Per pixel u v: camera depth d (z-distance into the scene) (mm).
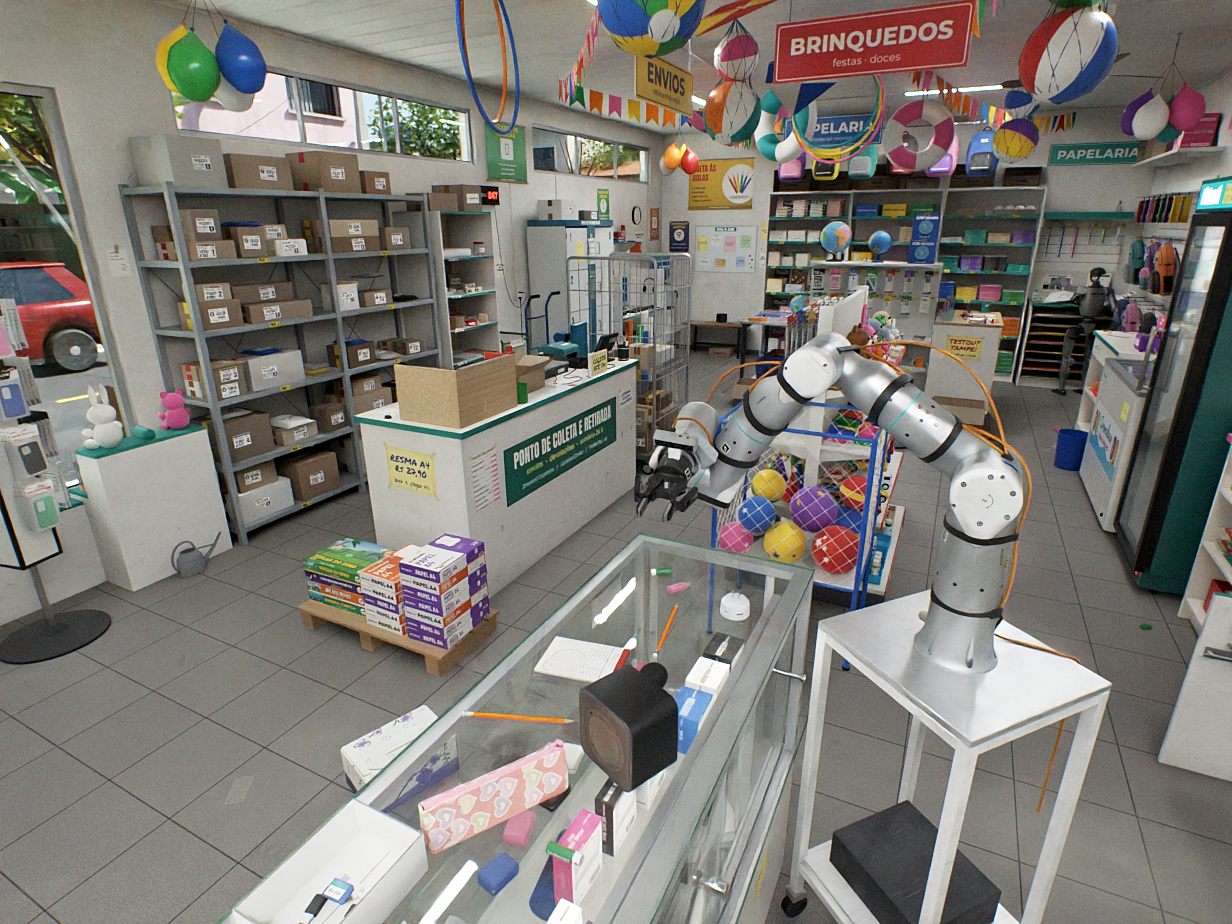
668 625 1316
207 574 3555
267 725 2473
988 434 1255
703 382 7765
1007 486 1173
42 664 2821
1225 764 2082
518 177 6327
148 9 3394
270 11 3661
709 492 1555
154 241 3586
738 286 9183
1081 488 4611
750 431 1434
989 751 2325
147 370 3651
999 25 4019
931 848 1606
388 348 4929
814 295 6770
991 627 1300
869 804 2118
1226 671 2005
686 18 1618
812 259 8491
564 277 6469
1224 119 5054
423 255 5013
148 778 2233
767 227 8387
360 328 4926
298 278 4405
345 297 4314
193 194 3492
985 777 2215
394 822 825
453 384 2896
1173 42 4378
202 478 3627
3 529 2737
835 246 6584
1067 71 2258
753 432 1432
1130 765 2255
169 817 2084
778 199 8595
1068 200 7249
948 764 2271
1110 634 2976
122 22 3300
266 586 3433
